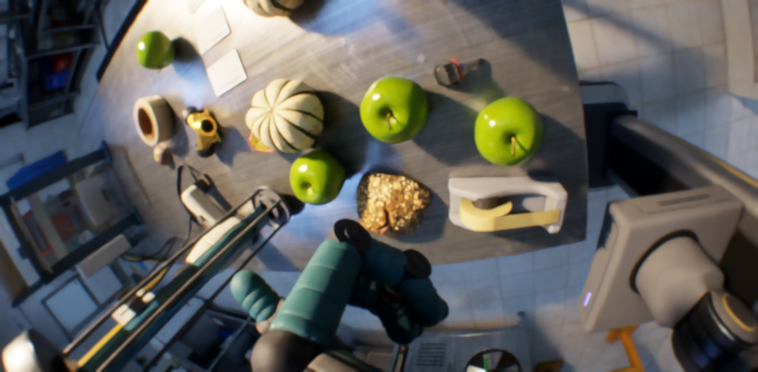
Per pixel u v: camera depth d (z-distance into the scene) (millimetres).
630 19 714
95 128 655
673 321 204
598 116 709
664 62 716
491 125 251
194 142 483
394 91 265
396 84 268
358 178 399
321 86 358
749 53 420
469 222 303
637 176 559
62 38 1280
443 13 280
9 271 265
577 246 1150
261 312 78
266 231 515
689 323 172
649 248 281
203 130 431
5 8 736
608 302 337
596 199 1034
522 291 1352
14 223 334
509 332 1322
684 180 364
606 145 726
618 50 781
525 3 248
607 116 696
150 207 679
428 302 73
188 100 445
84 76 1951
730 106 622
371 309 84
